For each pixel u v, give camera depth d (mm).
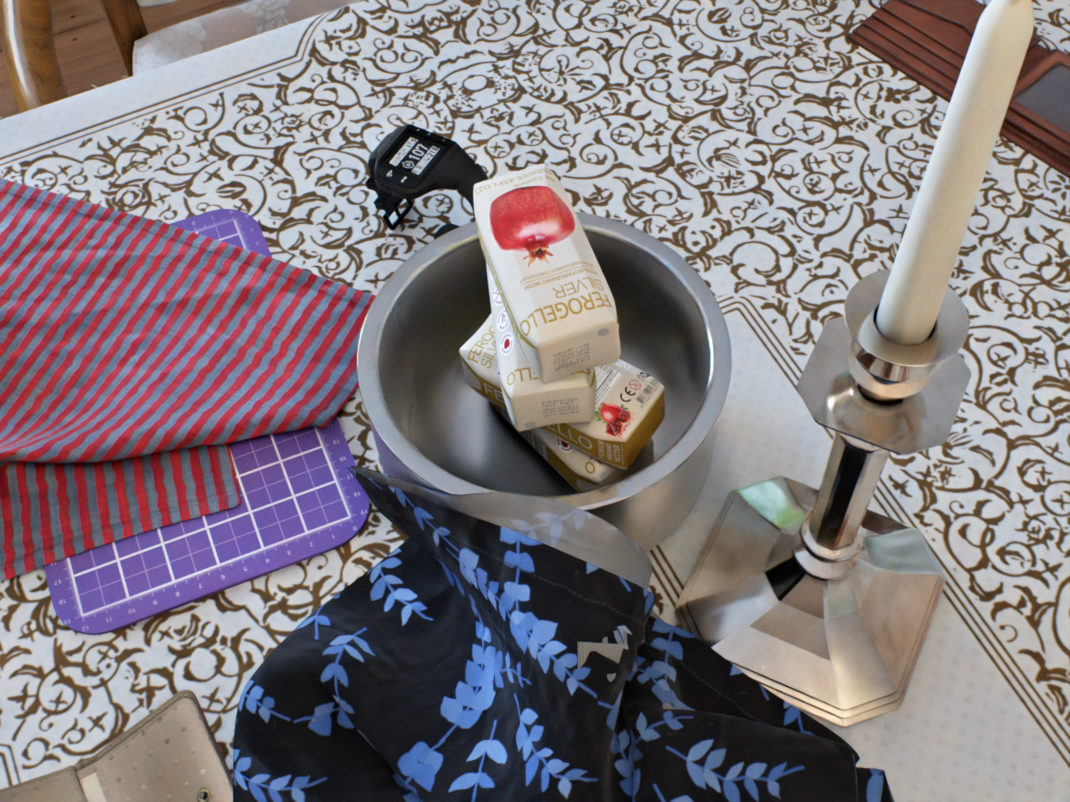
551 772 622
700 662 691
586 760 618
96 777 674
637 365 785
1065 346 810
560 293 614
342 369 811
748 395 796
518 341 637
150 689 702
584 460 712
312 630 700
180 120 935
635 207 880
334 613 714
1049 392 792
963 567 730
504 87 946
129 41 1416
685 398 755
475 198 657
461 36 976
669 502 689
